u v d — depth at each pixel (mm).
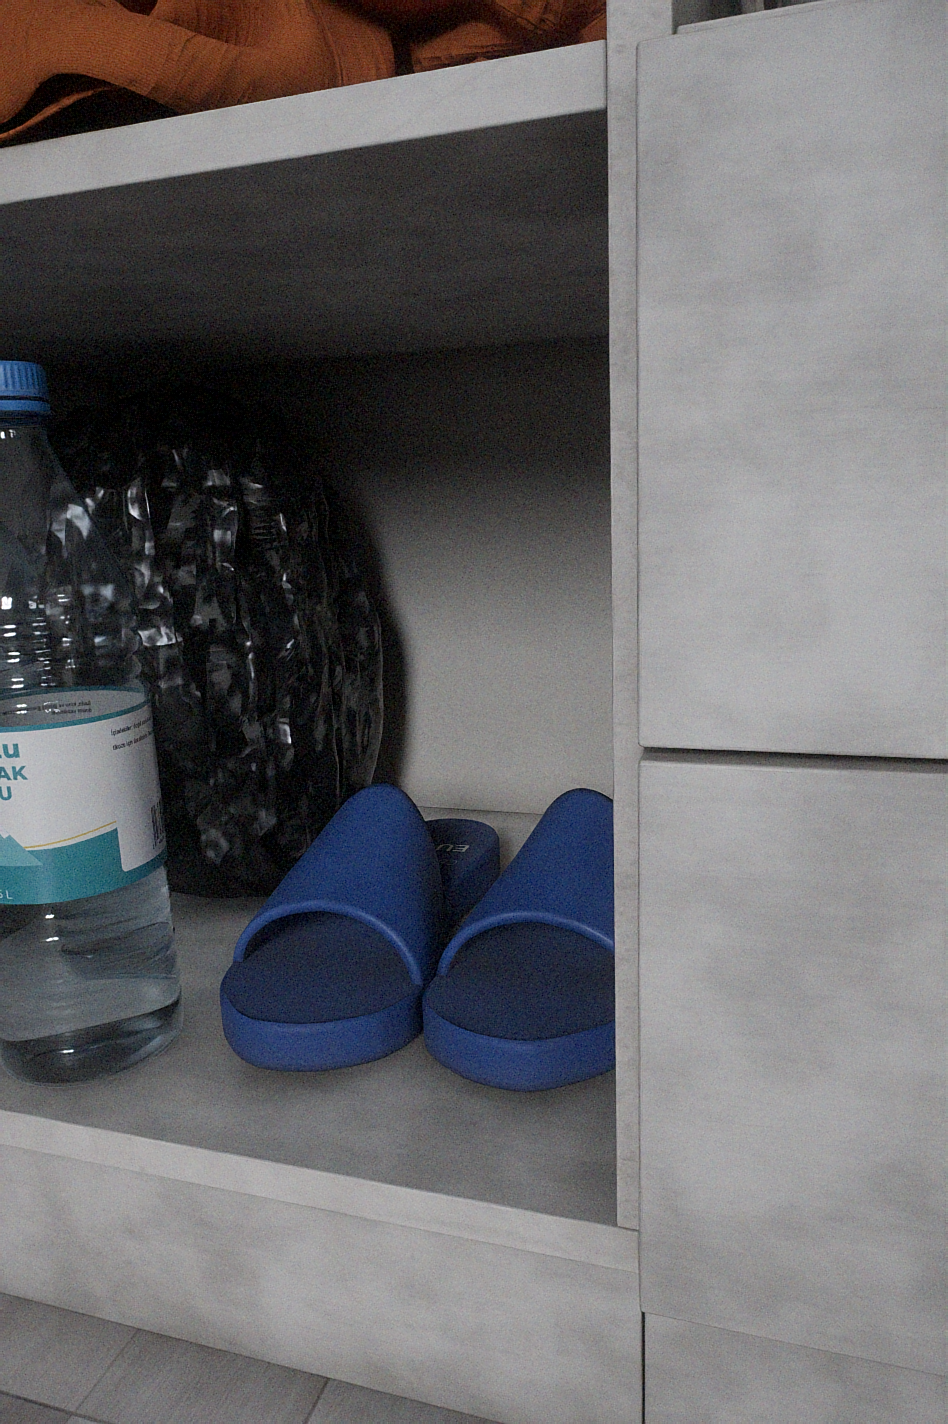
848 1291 314
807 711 278
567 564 761
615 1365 375
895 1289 309
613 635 311
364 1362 414
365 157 314
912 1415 342
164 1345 442
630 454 297
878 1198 304
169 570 621
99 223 376
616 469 299
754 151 252
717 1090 312
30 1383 426
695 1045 311
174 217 372
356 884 512
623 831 324
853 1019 294
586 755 790
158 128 324
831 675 274
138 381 839
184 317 575
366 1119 426
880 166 244
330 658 677
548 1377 386
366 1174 392
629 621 308
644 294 267
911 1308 308
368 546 808
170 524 624
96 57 313
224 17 344
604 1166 391
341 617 705
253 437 635
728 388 266
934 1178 297
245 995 481
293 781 654
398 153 312
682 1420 371
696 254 261
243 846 648
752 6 610
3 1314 463
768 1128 310
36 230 382
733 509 272
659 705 291
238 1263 423
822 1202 310
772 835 289
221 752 641
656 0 269
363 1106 436
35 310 537
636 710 314
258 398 809
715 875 297
